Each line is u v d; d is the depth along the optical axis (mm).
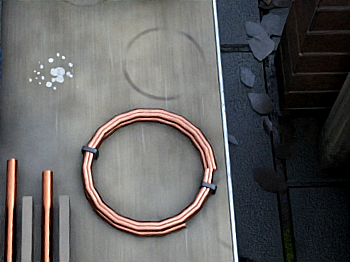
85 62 864
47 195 787
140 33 881
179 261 787
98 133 821
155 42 878
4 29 874
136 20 887
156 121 840
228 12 1910
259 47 1875
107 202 806
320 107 1822
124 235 794
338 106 1619
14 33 873
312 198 1744
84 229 794
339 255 1699
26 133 830
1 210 789
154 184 816
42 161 819
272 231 1712
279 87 1811
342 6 1478
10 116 836
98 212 796
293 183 1760
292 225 1720
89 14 887
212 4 902
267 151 1781
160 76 863
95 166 820
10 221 775
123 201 807
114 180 815
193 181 819
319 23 1517
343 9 1483
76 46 871
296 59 1641
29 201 771
